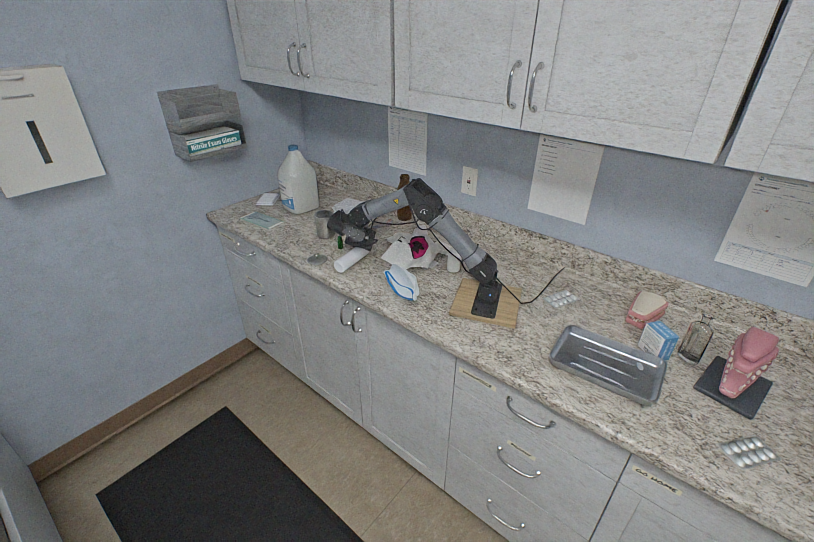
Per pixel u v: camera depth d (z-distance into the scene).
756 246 1.162
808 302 1.142
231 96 1.782
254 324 2.237
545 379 1.093
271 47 1.659
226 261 2.128
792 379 1.095
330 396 1.982
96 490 1.763
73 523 1.651
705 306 1.295
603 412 1.005
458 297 1.376
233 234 1.939
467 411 1.339
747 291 1.224
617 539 1.139
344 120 2.017
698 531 0.960
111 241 1.705
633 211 1.337
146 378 2.030
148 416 2.080
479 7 1.073
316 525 1.636
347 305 1.546
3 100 1.249
